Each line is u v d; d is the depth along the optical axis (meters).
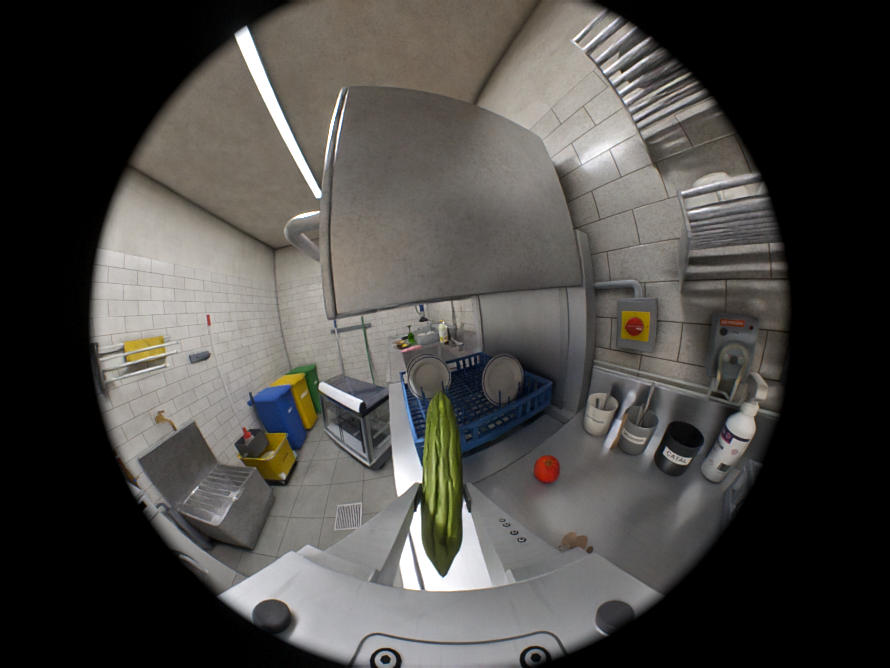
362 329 2.263
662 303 0.197
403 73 0.307
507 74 0.264
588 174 0.277
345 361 2.204
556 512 0.156
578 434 0.320
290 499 0.573
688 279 0.127
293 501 0.567
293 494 0.623
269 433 0.885
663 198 0.127
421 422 0.513
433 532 0.059
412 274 0.209
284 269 1.781
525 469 0.279
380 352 2.372
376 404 1.121
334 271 0.176
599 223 0.311
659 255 0.183
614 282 0.305
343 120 0.141
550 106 0.243
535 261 0.281
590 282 0.363
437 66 0.285
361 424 0.994
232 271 0.929
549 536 0.118
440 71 0.315
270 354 1.499
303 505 0.567
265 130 0.308
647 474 0.117
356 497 0.743
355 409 1.023
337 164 0.156
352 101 0.135
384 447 1.135
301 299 1.921
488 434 0.398
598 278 0.362
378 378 2.384
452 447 0.120
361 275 0.188
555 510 0.161
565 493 0.186
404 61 0.241
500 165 0.243
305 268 1.901
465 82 0.381
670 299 0.176
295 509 0.513
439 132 0.198
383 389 1.339
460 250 0.228
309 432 1.400
